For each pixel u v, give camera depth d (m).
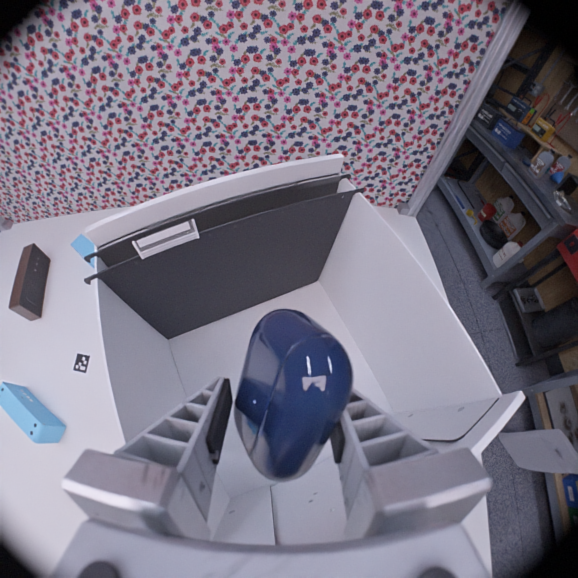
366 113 0.430
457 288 1.656
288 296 0.512
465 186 2.048
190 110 0.412
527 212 1.531
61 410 0.358
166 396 0.305
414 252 0.600
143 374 0.260
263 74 0.361
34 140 0.377
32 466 0.293
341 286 0.448
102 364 0.416
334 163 0.306
